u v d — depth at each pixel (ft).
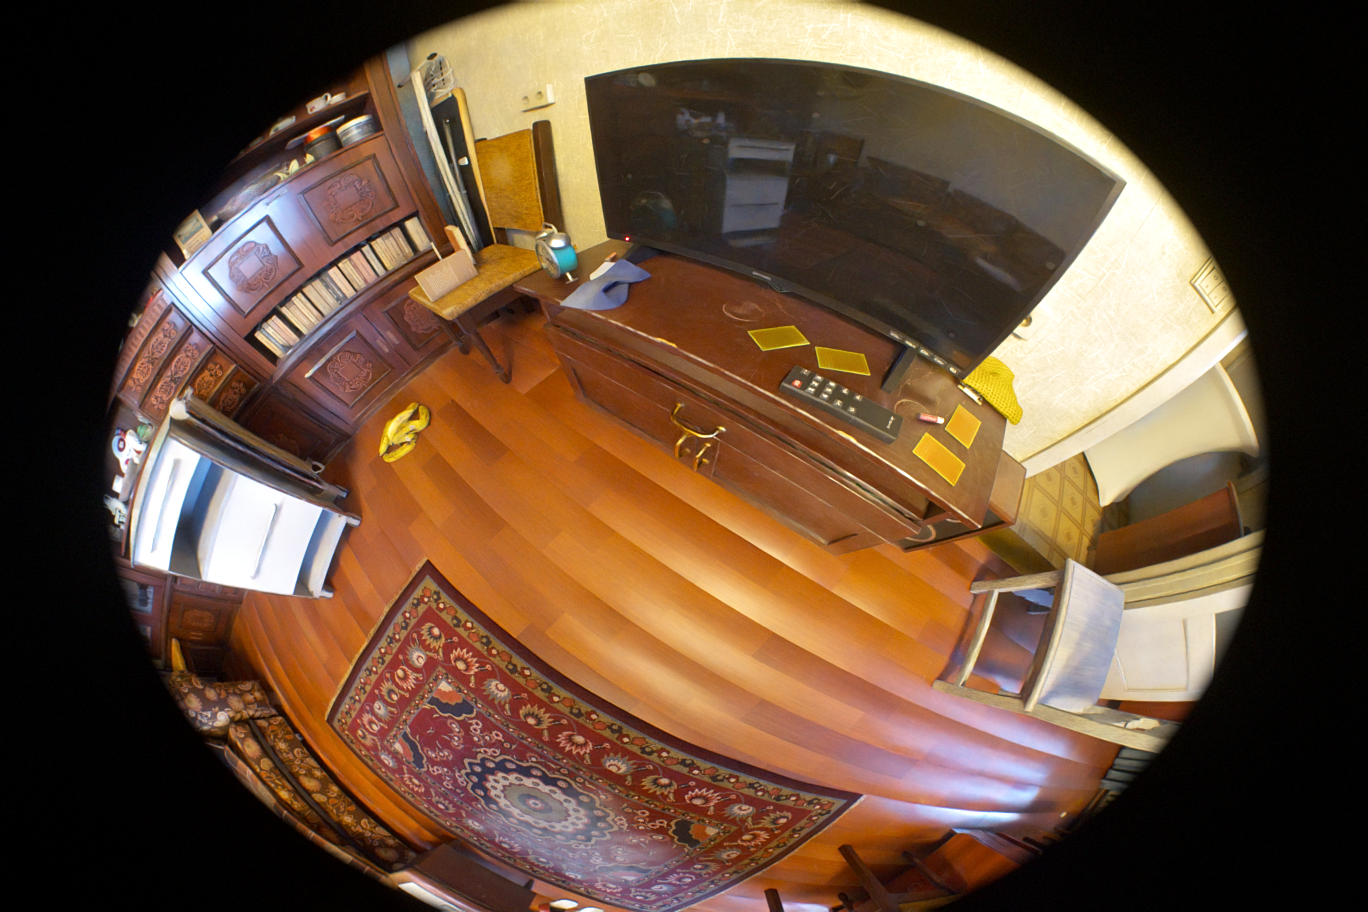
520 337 4.367
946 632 2.583
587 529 3.135
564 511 3.211
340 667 2.129
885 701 2.292
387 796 1.192
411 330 3.479
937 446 1.274
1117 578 1.776
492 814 1.450
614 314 1.625
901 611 2.735
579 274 1.847
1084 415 1.251
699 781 1.935
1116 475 2.805
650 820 1.642
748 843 1.422
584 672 2.506
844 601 2.816
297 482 2.545
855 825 1.437
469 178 2.327
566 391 3.876
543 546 3.046
